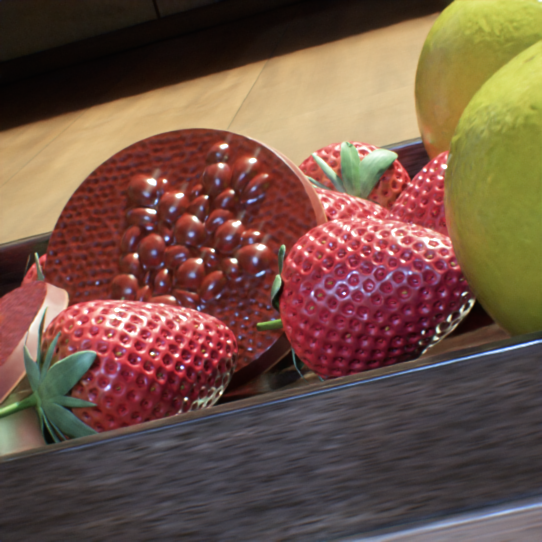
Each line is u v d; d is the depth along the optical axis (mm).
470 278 317
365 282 350
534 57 312
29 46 2180
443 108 433
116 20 2162
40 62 2172
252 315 393
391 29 1575
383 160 456
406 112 1100
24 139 1549
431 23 1532
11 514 315
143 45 2156
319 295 354
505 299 308
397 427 302
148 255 404
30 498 314
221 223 404
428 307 348
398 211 404
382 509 306
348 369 358
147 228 409
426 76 440
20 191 1242
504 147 300
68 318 353
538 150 295
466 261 315
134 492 311
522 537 301
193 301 397
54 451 311
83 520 314
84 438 312
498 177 300
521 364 296
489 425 300
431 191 399
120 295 402
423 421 301
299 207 402
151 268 404
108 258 409
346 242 356
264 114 1272
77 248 412
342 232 359
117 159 420
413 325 350
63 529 315
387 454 303
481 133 307
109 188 417
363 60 1415
